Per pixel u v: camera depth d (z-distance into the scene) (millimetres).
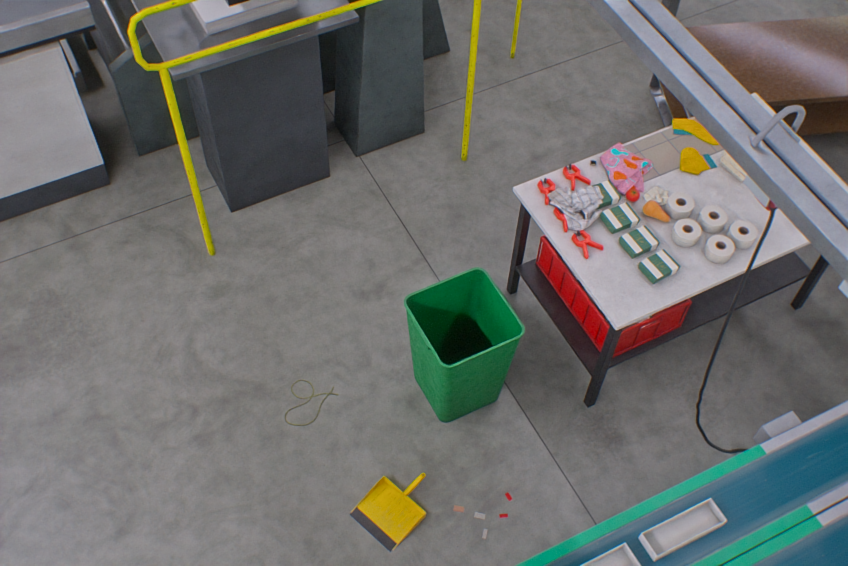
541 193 4225
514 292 4859
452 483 4291
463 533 4164
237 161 4843
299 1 4335
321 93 4752
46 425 4415
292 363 4618
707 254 4028
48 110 4657
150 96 5039
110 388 4527
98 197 5166
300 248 5000
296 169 5097
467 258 4982
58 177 5006
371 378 4580
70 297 4807
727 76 2632
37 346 4647
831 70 5172
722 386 4588
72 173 5029
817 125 5329
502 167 5333
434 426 4445
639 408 4515
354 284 4880
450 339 4531
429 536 4154
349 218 5115
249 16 4230
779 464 3462
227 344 4671
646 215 4166
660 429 4456
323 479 4291
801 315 4820
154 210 5123
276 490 4259
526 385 4573
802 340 4739
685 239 4034
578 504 4246
